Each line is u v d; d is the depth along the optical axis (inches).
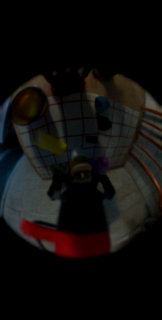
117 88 3.63
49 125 6.50
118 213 8.11
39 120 5.64
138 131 8.78
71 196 3.96
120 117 7.12
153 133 5.87
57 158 10.25
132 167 13.75
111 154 12.30
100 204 2.82
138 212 6.78
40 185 12.88
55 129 7.08
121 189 12.03
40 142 7.54
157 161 6.10
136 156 12.02
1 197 6.26
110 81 2.89
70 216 2.05
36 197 10.40
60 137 8.00
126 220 6.46
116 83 2.95
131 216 6.74
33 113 4.21
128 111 6.27
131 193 10.87
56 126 6.85
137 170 12.00
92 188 4.18
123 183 13.29
